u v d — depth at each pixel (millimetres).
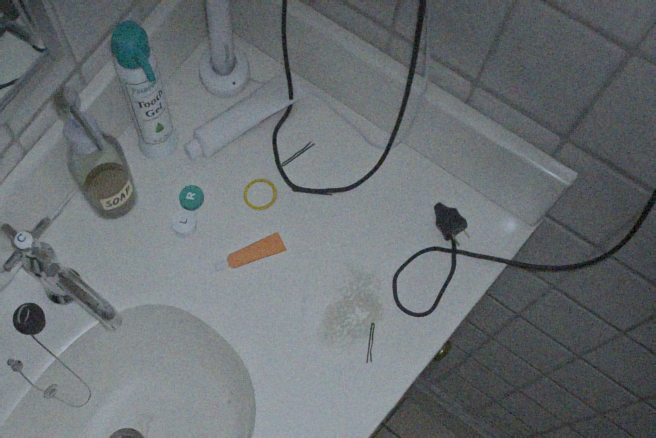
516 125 596
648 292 659
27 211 692
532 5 488
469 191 684
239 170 718
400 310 670
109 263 717
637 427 897
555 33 494
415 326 666
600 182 584
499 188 653
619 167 556
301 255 693
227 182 717
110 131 719
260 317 686
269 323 684
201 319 697
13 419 717
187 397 828
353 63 649
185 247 710
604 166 566
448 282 661
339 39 638
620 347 770
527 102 566
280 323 683
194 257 706
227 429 806
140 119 664
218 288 697
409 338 664
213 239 707
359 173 701
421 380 1324
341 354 669
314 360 672
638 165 541
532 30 505
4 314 721
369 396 659
